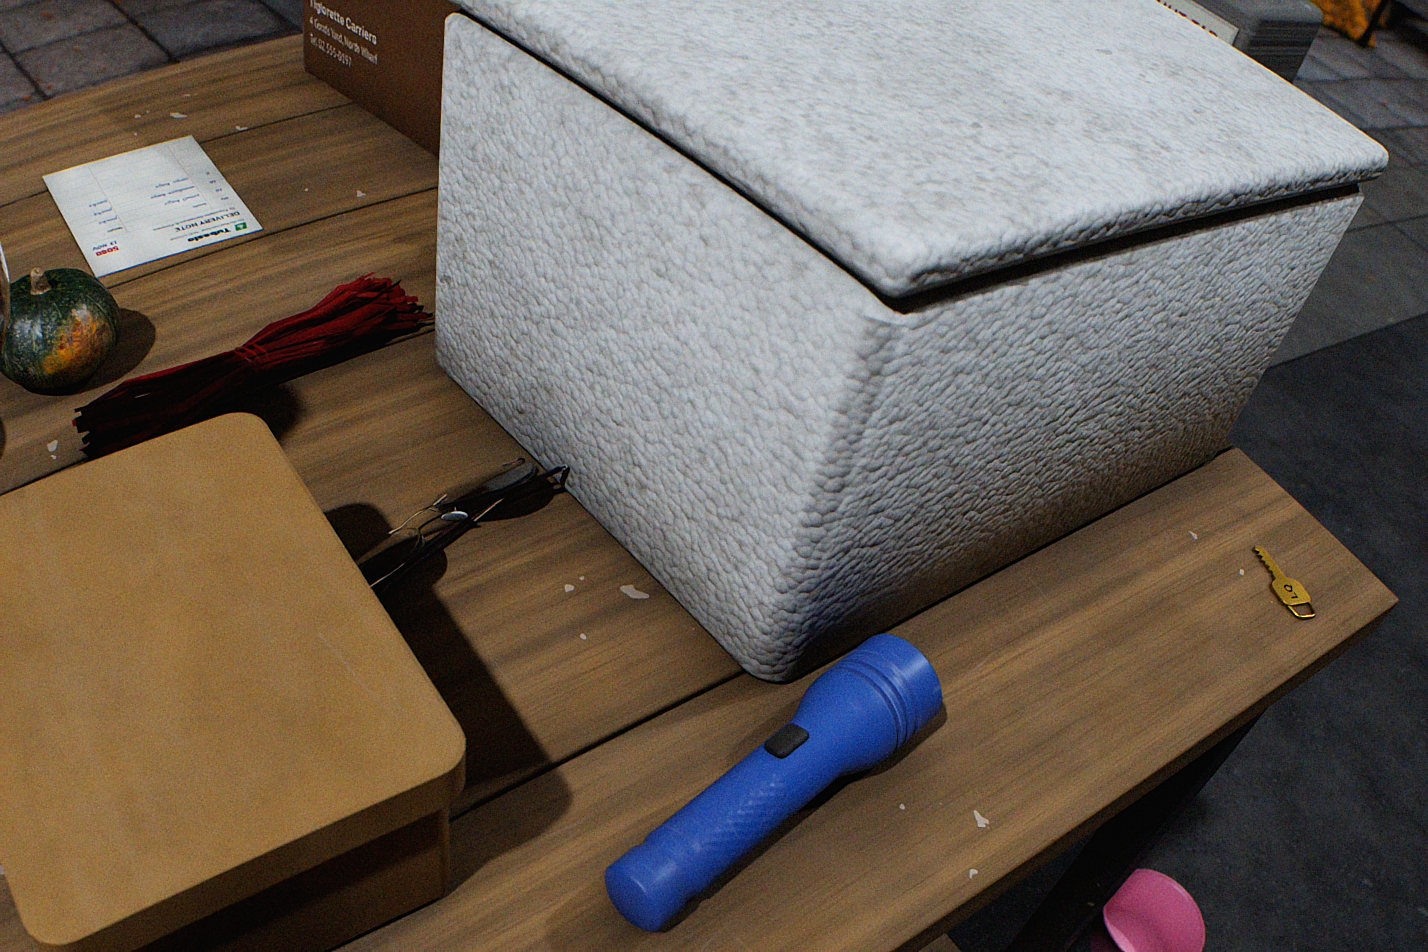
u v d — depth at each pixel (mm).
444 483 572
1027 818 532
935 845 517
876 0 459
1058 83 445
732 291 414
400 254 660
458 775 397
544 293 501
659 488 515
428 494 567
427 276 652
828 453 426
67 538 409
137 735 376
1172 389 559
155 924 360
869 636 560
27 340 530
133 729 376
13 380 550
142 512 420
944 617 581
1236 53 522
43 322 529
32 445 549
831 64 413
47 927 341
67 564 404
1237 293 517
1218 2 758
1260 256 500
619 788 504
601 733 516
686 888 462
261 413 579
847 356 391
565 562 558
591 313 484
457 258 538
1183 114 456
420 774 385
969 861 516
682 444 486
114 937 352
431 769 387
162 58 2189
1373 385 2257
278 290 630
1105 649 591
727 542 499
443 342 590
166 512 422
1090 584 612
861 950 487
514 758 503
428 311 636
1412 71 3649
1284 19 760
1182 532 648
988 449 485
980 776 538
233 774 375
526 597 545
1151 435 589
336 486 561
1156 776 570
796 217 371
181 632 397
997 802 533
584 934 471
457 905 468
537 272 497
